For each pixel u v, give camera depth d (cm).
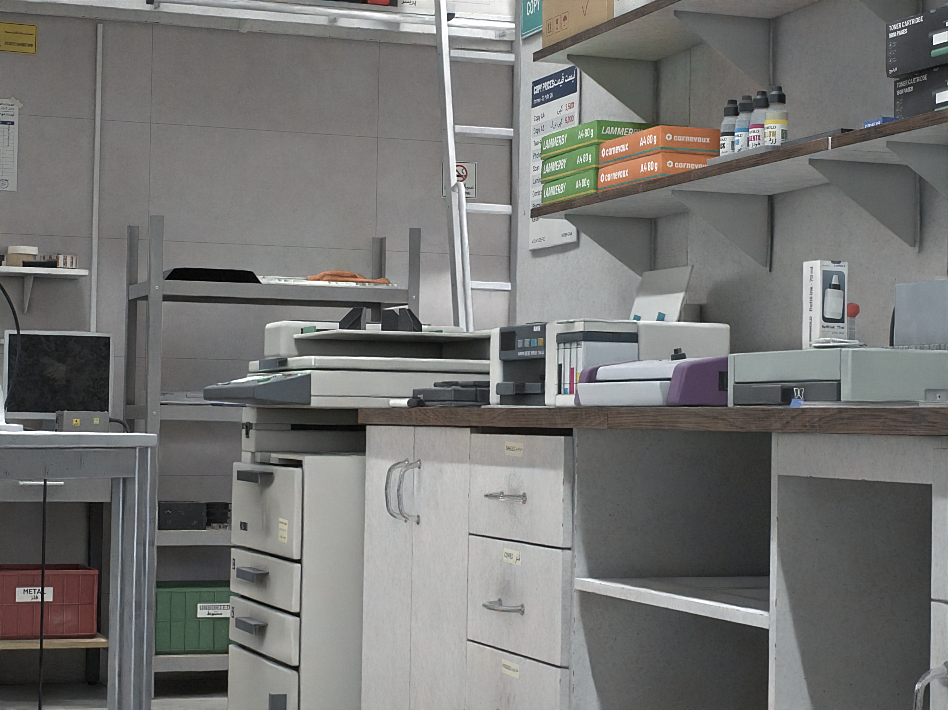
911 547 293.4
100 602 695.1
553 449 357.1
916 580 293.6
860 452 266.3
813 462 277.5
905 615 292.8
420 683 419.2
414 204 741.5
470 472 395.3
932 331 322.7
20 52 696.6
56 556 697.1
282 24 724.4
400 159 740.1
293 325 503.5
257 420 503.5
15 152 695.2
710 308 440.3
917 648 293.4
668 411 310.8
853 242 386.2
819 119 399.2
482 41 748.9
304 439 507.2
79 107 702.9
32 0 669.7
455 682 400.0
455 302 677.4
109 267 705.0
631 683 355.0
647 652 356.1
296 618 459.5
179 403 680.6
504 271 752.3
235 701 504.9
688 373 339.3
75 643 645.3
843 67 391.2
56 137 700.1
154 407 662.7
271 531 477.4
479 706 387.4
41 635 281.3
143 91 710.2
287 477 465.7
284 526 466.8
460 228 674.8
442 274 744.4
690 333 393.6
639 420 320.3
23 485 635.9
